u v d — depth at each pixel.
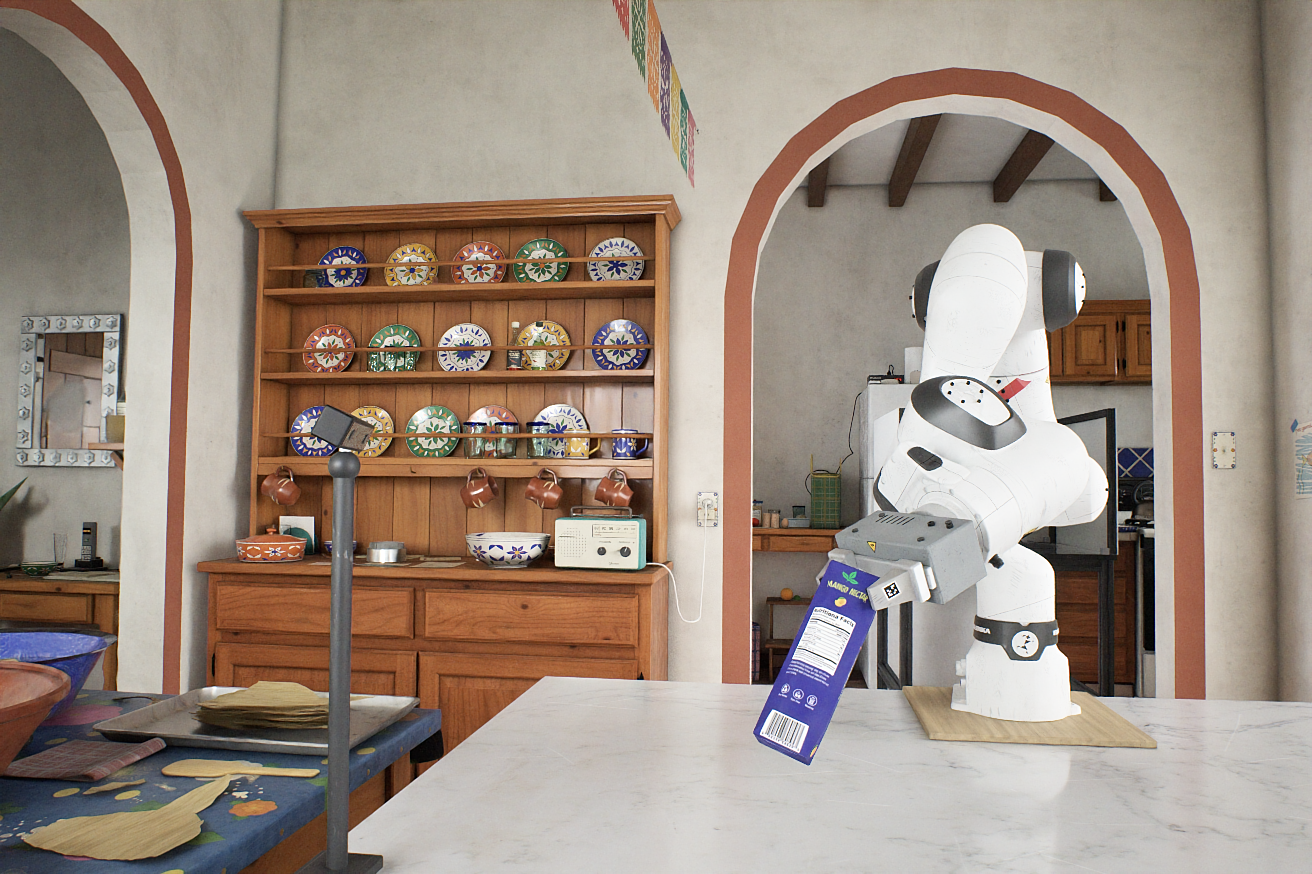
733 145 3.053
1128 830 0.922
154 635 2.691
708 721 1.347
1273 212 2.775
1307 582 2.587
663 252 2.890
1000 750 1.205
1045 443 0.865
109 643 1.479
